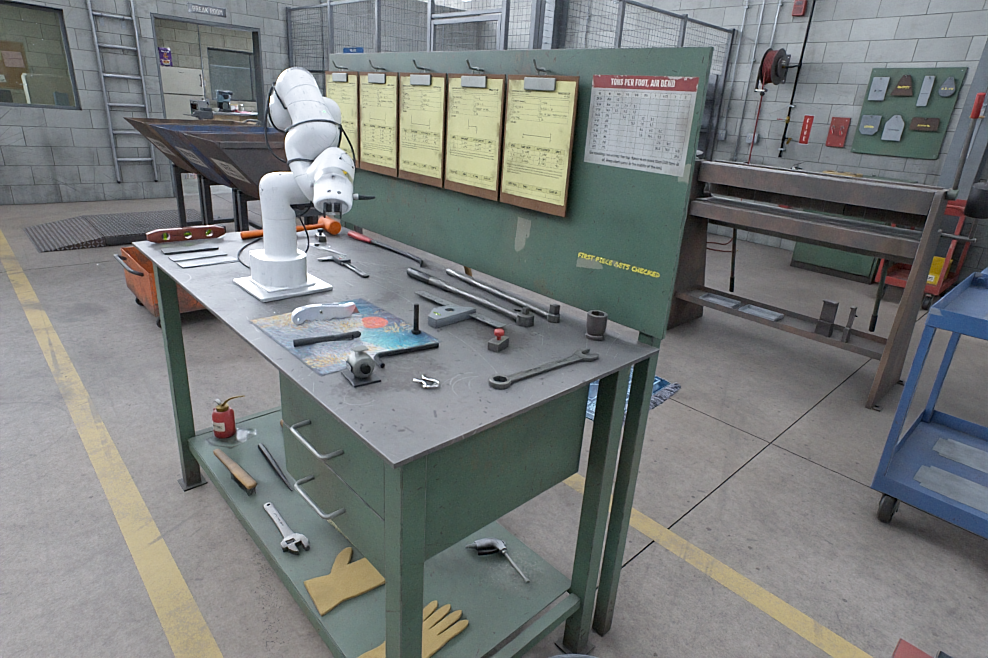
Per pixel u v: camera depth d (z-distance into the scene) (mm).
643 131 1217
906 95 5634
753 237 7016
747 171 3398
